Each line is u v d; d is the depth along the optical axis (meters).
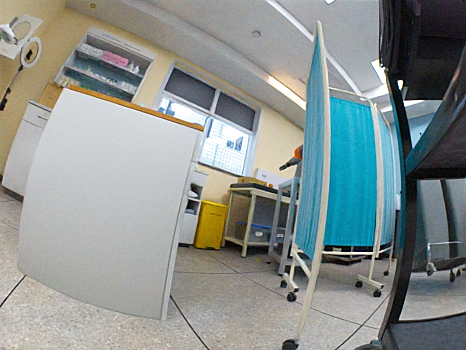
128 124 0.627
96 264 0.464
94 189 0.528
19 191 0.891
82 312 0.337
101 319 0.356
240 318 0.637
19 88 1.183
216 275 1.181
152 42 2.327
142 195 0.595
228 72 2.785
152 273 0.538
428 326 0.189
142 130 0.645
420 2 0.272
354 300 0.832
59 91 1.262
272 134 3.413
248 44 2.423
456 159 0.305
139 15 1.862
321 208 0.571
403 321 0.262
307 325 0.593
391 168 1.558
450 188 0.886
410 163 0.370
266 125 3.362
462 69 0.117
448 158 0.316
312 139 0.976
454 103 0.154
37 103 1.073
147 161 0.629
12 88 1.113
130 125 0.630
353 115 1.409
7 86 1.059
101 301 0.426
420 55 0.353
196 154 0.711
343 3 1.648
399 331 0.227
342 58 2.460
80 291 0.402
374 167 1.253
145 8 1.824
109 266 0.482
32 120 1.043
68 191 0.483
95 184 0.533
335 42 2.233
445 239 0.708
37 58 1.211
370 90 2.858
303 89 3.102
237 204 2.736
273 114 3.526
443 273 0.917
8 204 0.699
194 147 0.719
